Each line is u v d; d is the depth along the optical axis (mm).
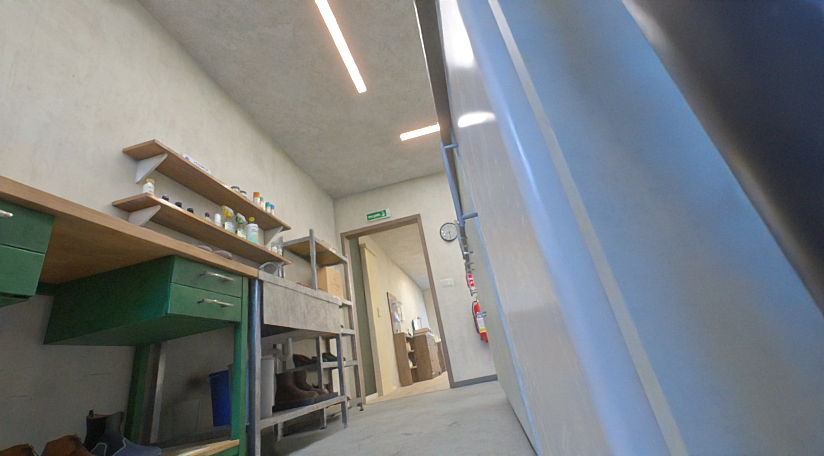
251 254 2523
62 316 1252
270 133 3415
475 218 797
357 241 5599
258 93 2939
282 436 2503
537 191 248
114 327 1193
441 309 4039
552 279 232
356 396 3858
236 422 1377
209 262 1394
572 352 221
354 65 2793
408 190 4702
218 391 1800
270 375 1693
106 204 1626
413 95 3300
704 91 50
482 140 391
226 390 1797
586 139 198
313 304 2209
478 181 541
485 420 1610
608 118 200
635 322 159
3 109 1317
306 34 2530
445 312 4017
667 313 158
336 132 3583
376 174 4482
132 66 1969
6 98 1335
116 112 1796
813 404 137
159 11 2202
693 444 140
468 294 4042
